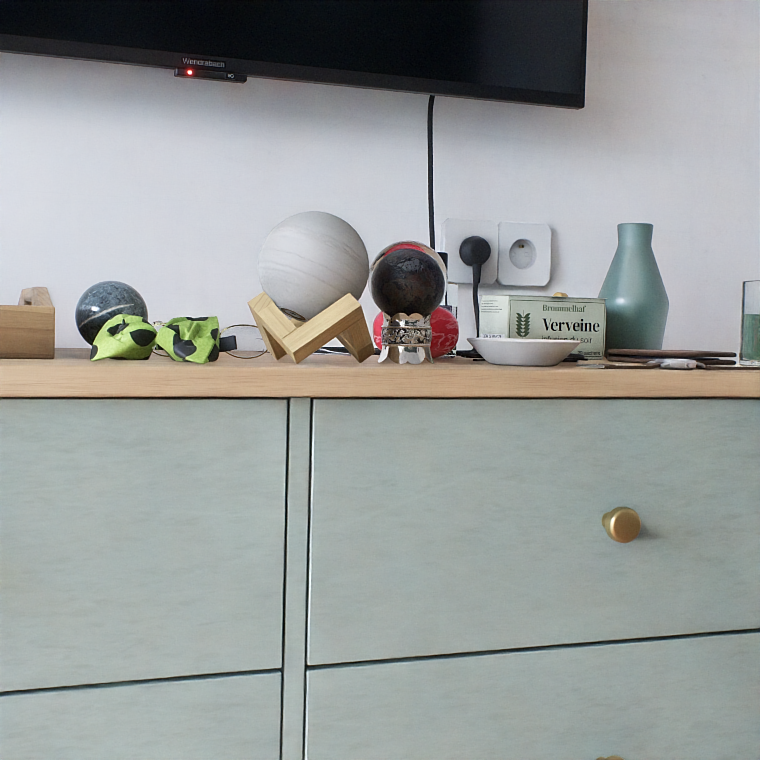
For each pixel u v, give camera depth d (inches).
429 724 40.89
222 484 37.83
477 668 41.43
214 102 55.30
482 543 41.24
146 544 37.08
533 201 61.47
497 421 41.18
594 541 42.83
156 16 51.21
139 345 39.47
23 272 52.69
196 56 51.94
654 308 57.10
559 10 58.07
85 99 53.23
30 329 39.28
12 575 35.69
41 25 49.56
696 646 44.66
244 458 38.04
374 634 39.98
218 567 37.94
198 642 37.84
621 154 63.17
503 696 41.86
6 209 52.30
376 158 58.28
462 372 40.18
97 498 36.46
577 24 58.46
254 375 37.60
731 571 45.04
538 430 41.77
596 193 62.76
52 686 36.30
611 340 57.76
